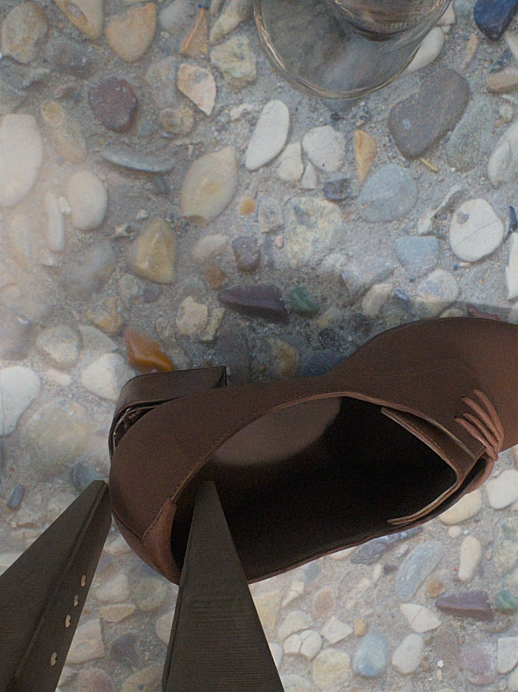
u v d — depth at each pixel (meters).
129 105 0.279
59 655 0.150
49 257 0.283
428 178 0.306
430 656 0.346
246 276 0.299
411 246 0.309
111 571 0.310
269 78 0.287
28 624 0.137
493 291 0.320
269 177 0.293
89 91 0.275
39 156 0.276
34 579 0.151
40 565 0.156
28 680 0.130
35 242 0.281
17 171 0.275
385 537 0.331
